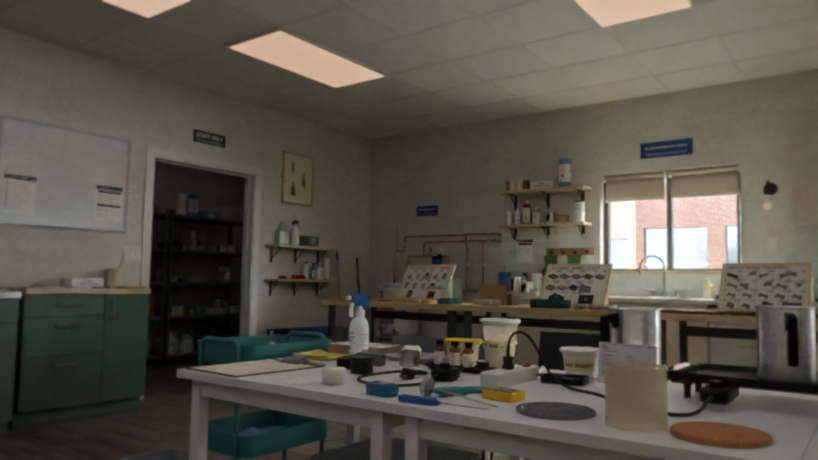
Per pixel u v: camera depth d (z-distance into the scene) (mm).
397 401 1364
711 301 4843
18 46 4618
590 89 5726
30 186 4641
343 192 7382
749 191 5320
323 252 7088
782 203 5171
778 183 5198
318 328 6644
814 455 972
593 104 6175
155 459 2115
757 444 1011
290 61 5096
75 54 4948
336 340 6634
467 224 6922
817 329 4447
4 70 4538
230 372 1725
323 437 2339
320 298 7028
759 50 4719
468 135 6994
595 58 4947
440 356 1898
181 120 5688
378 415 1402
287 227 6668
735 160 5399
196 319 8407
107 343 4666
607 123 6080
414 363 1939
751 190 5312
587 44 4665
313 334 2455
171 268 7603
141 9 4159
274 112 6572
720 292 3659
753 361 4673
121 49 4926
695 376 1414
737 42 4574
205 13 4237
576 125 6263
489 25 4345
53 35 4663
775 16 4127
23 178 4604
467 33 4500
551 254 6293
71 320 4463
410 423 1347
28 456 3541
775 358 1390
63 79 4869
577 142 6245
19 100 4613
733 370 1568
